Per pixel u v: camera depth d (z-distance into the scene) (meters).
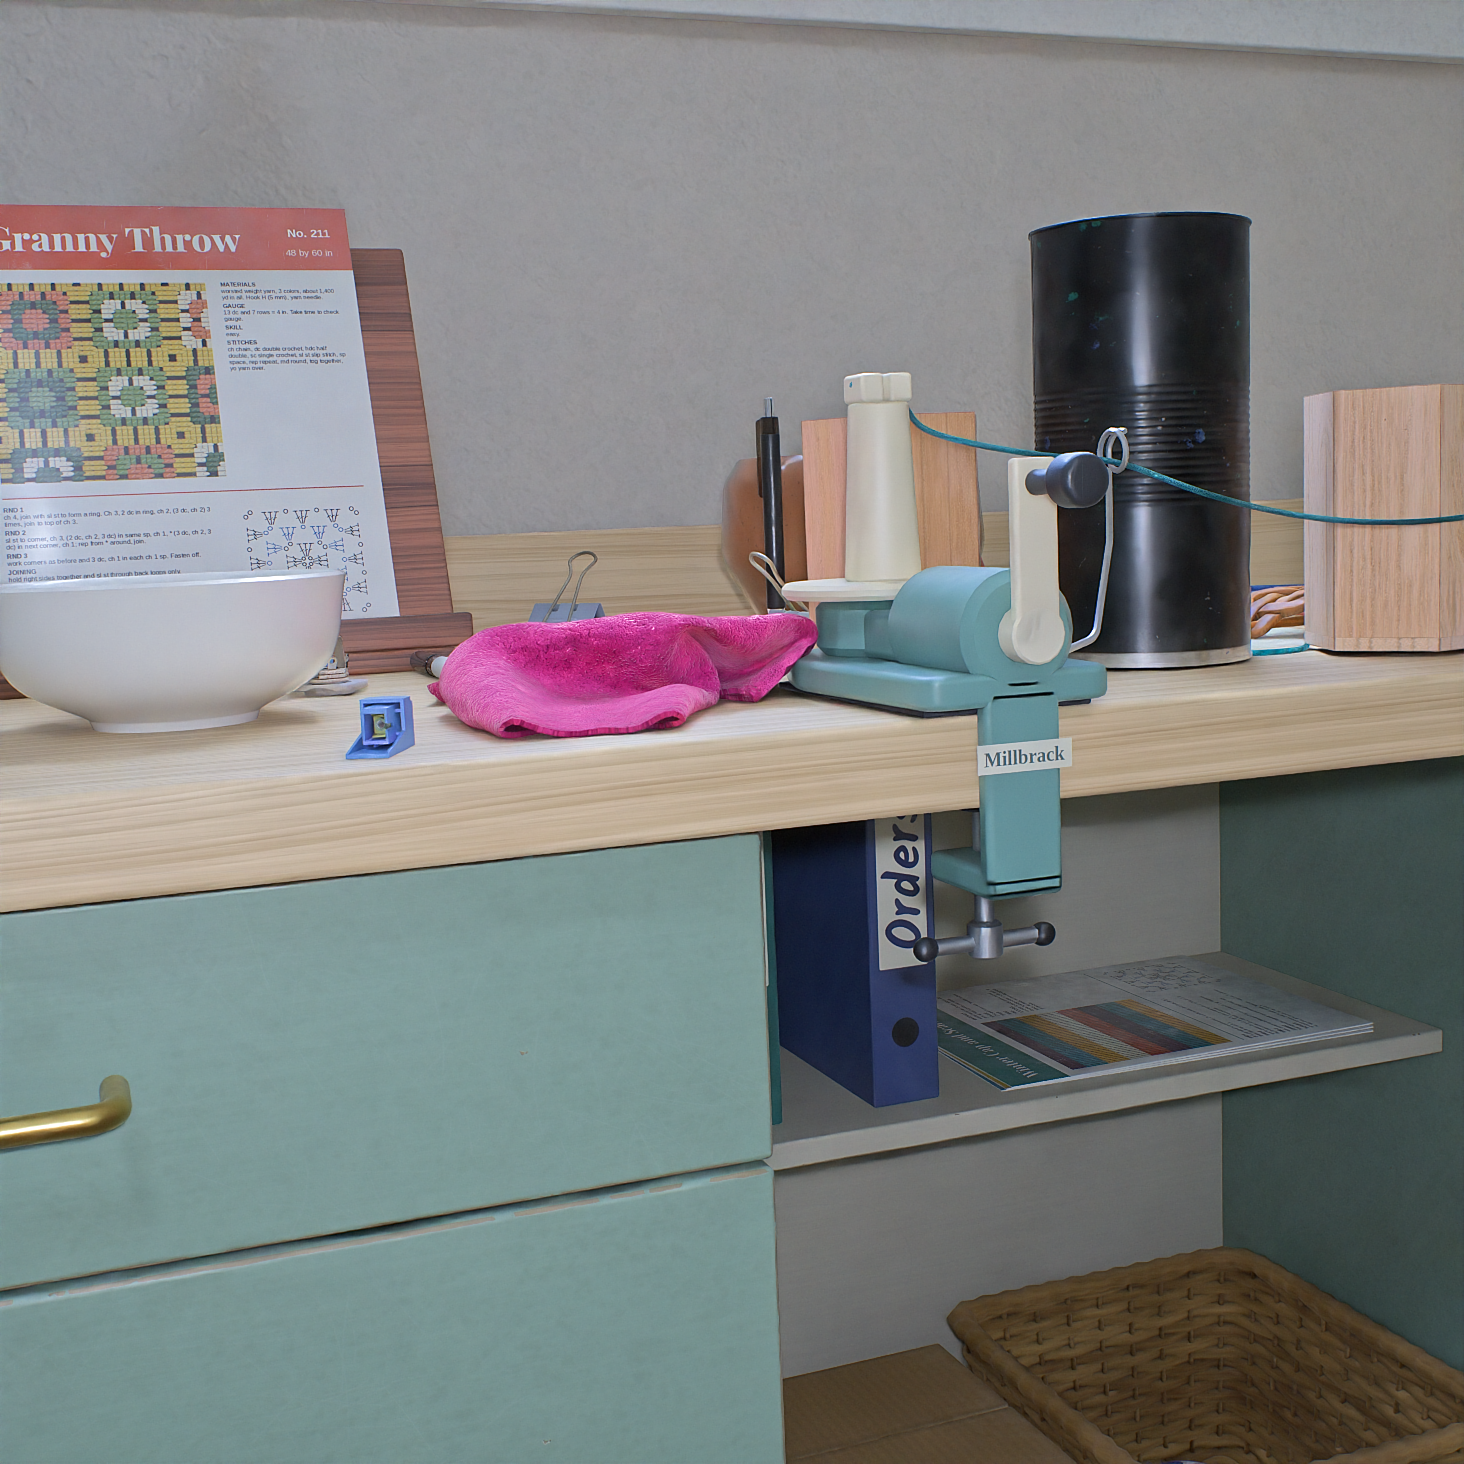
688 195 1.263
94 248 1.036
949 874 0.711
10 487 0.982
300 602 0.734
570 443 1.251
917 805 0.678
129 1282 0.620
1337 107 1.441
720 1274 0.697
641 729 0.668
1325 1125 1.340
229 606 0.709
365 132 1.182
